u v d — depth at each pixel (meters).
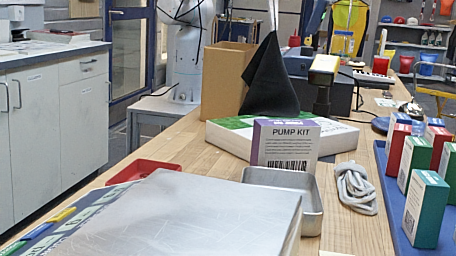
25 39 2.660
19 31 2.671
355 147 1.105
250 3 7.448
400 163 0.902
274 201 0.578
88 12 3.535
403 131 0.919
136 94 4.657
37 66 2.279
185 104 1.844
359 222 0.747
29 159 2.319
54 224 0.568
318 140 0.879
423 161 0.835
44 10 3.043
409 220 0.699
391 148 0.935
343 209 0.788
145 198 0.559
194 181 0.619
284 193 0.604
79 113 2.717
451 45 6.653
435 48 7.851
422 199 0.656
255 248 0.468
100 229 0.482
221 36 6.179
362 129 1.300
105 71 2.953
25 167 2.296
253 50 1.283
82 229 0.479
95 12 3.634
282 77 1.167
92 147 2.924
